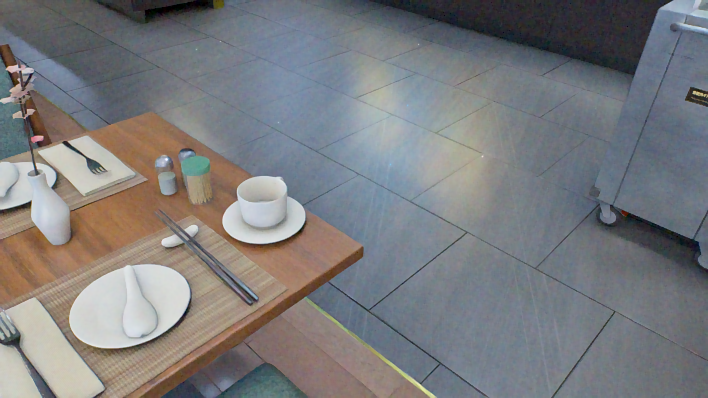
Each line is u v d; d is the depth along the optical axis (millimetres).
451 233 2124
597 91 3379
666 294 1881
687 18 1671
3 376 641
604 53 3644
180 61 3544
